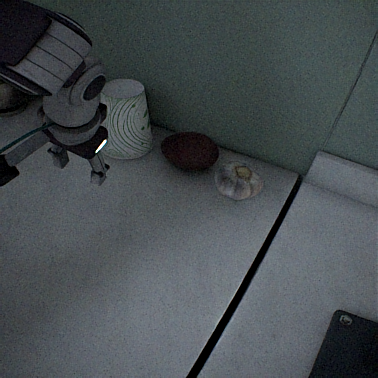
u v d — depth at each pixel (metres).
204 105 0.521
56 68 0.208
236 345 0.367
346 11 0.344
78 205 0.478
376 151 0.454
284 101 0.460
